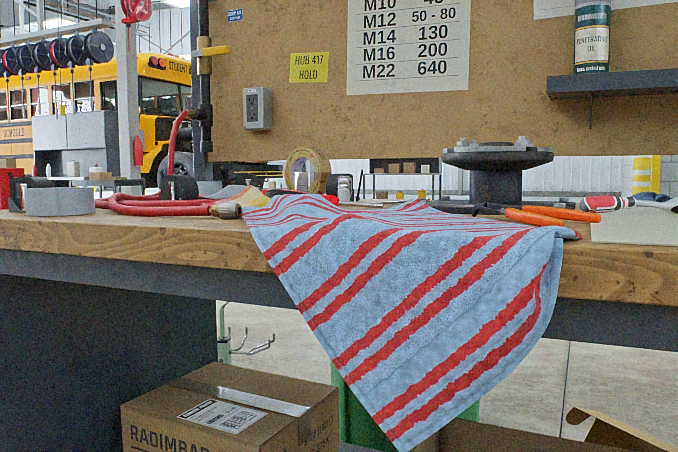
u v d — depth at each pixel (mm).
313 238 604
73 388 1139
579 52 1039
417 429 561
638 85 976
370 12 1292
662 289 467
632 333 508
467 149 876
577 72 1047
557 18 1121
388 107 1296
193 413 1069
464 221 698
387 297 568
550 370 2509
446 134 1243
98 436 1202
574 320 529
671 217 757
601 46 1019
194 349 1499
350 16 1315
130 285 779
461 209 866
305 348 2863
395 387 569
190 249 687
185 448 1032
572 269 498
